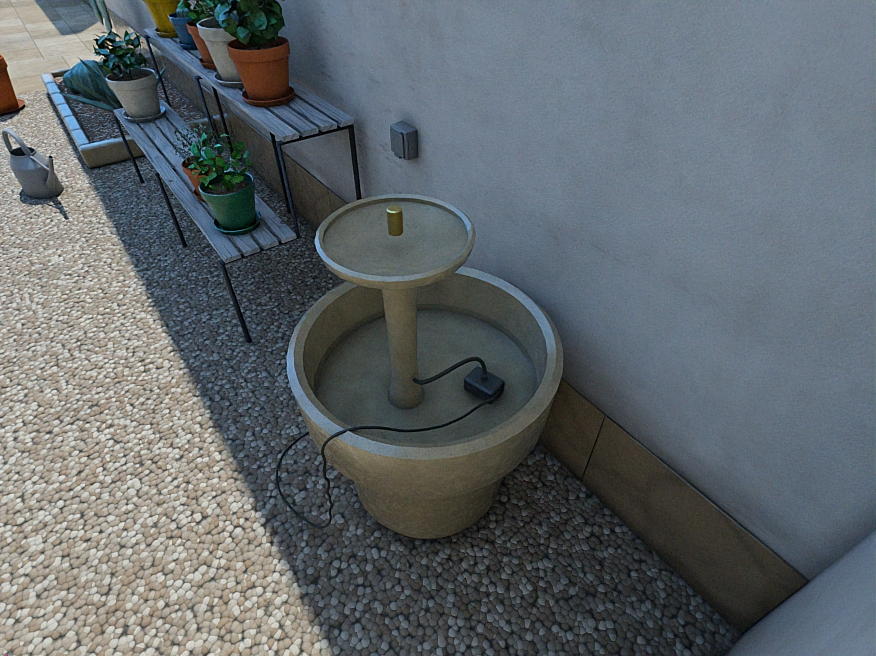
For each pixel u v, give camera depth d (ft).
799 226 2.490
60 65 15.109
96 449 5.256
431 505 4.098
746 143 2.532
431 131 4.655
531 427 3.304
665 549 4.330
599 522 4.669
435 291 4.588
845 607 2.059
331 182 7.062
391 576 4.320
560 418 4.811
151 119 8.374
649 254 3.269
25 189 9.091
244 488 4.927
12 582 4.288
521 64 3.486
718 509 3.653
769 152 2.465
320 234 2.981
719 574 3.917
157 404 5.689
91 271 7.533
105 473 5.050
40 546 4.513
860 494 2.787
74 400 5.733
